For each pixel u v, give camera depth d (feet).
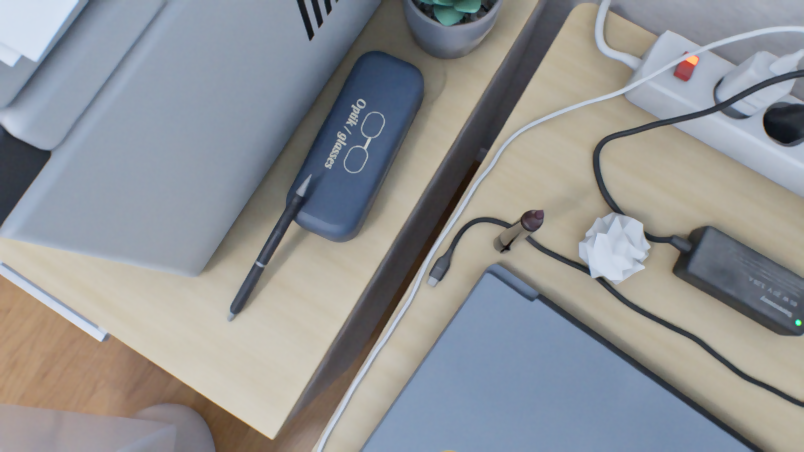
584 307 1.487
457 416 1.358
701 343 1.455
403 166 1.526
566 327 1.400
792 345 1.468
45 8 0.561
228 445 3.673
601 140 1.545
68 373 3.758
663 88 1.462
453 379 1.375
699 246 1.426
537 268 1.507
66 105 0.701
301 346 1.433
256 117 1.237
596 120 1.589
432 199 2.020
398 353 1.463
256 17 1.009
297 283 1.464
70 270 1.469
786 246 1.519
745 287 1.403
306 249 1.482
